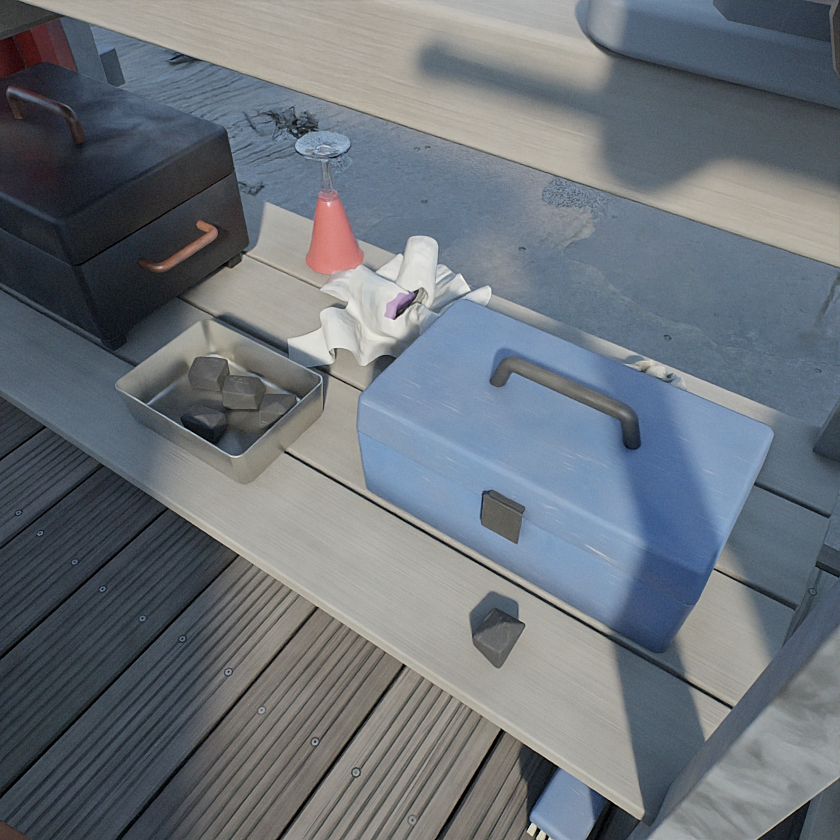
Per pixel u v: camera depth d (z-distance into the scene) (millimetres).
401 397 717
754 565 764
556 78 204
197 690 939
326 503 816
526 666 691
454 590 744
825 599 375
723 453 669
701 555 597
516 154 226
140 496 1143
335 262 1089
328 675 953
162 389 924
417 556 771
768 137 182
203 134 946
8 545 1084
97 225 856
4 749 891
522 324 790
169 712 920
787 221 192
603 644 705
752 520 801
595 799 798
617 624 700
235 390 887
